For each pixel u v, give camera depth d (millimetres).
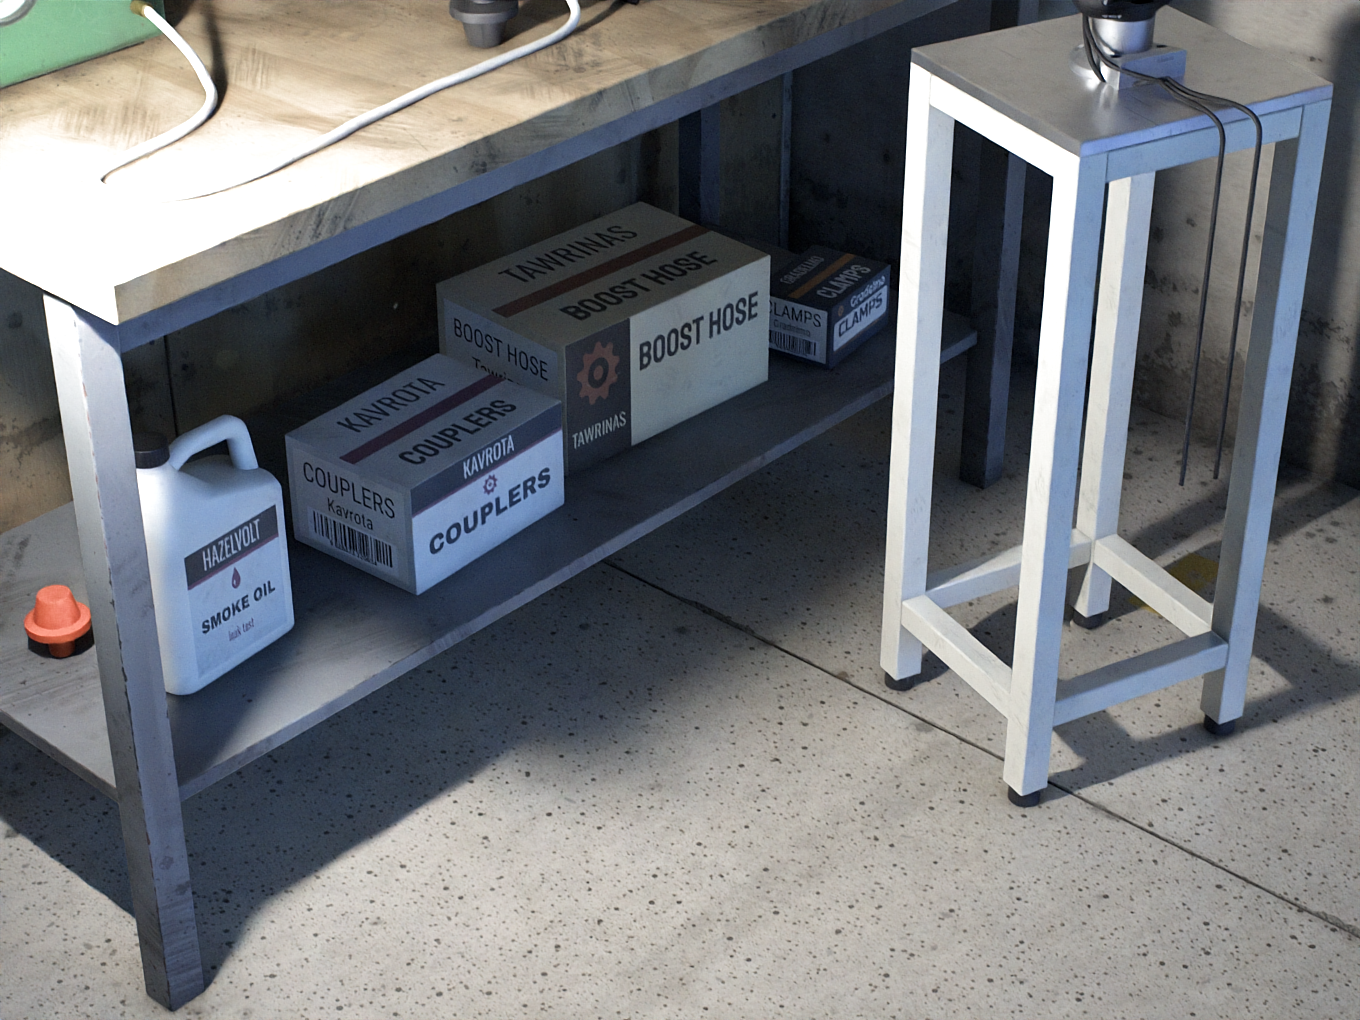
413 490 2703
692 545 3318
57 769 2893
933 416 2833
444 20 2583
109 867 2737
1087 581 3099
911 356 2781
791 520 3373
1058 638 2713
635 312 2980
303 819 2810
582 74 2447
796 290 3237
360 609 2747
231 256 2127
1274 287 2636
